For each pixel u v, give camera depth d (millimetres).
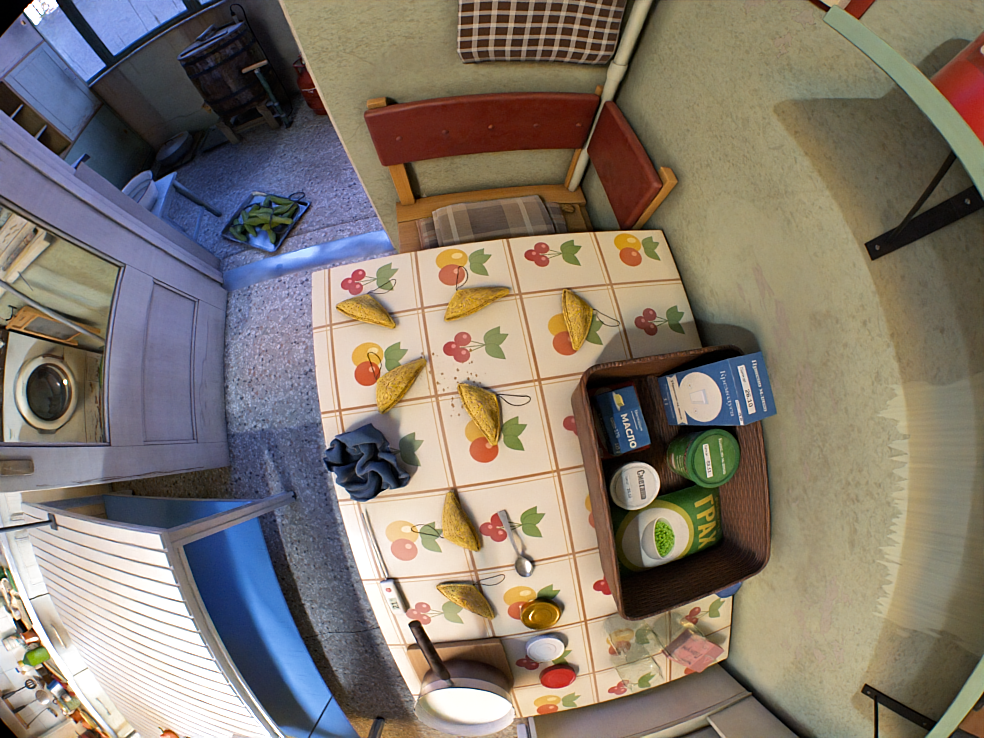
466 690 395
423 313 558
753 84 264
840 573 284
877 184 184
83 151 668
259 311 1282
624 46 406
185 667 409
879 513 241
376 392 527
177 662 408
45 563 362
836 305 295
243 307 1280
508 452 535
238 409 1218
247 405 1224
